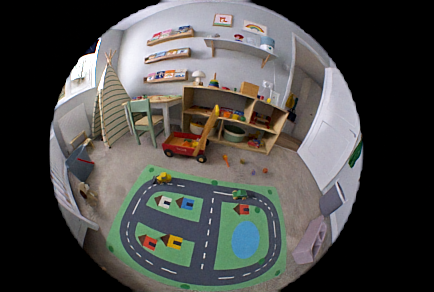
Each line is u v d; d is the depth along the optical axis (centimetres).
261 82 79.7
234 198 55.1
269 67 63.1
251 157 97.2
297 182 70.6
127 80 94.6
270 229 37.3
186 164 78.1
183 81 97.6
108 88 56.4
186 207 49.2
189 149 75.1
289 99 165.7
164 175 57.4
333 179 36.7
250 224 42.2
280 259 16.1
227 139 107.3
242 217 46.3
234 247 31.1
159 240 30.0
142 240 26.6
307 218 34.5
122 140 92.4
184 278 13.8
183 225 40.1
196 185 62.7
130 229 28.8
